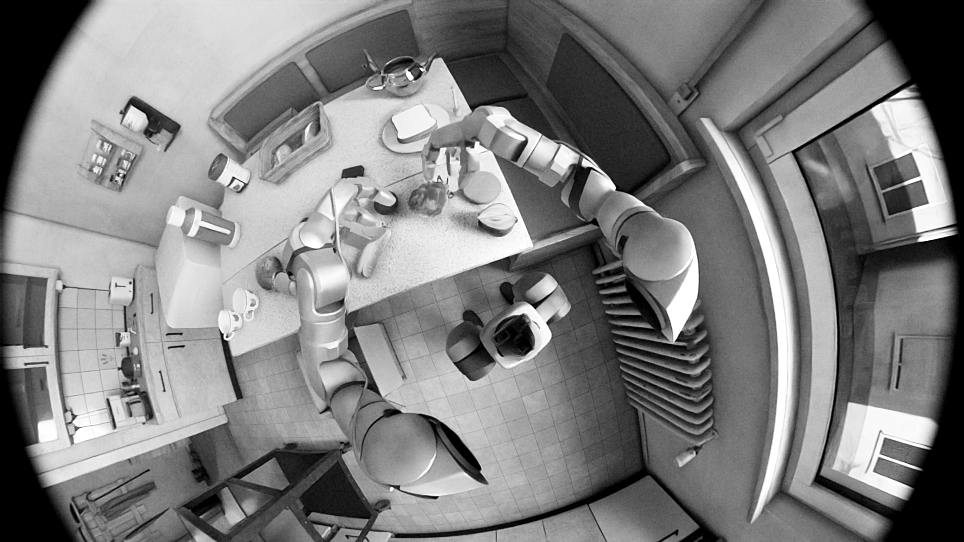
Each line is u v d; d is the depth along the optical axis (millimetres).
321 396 255
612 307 1050
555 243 859
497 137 298
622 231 219
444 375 1250
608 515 845
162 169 536
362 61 774
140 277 555
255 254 575
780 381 246
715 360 537
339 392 248
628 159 605
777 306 266
